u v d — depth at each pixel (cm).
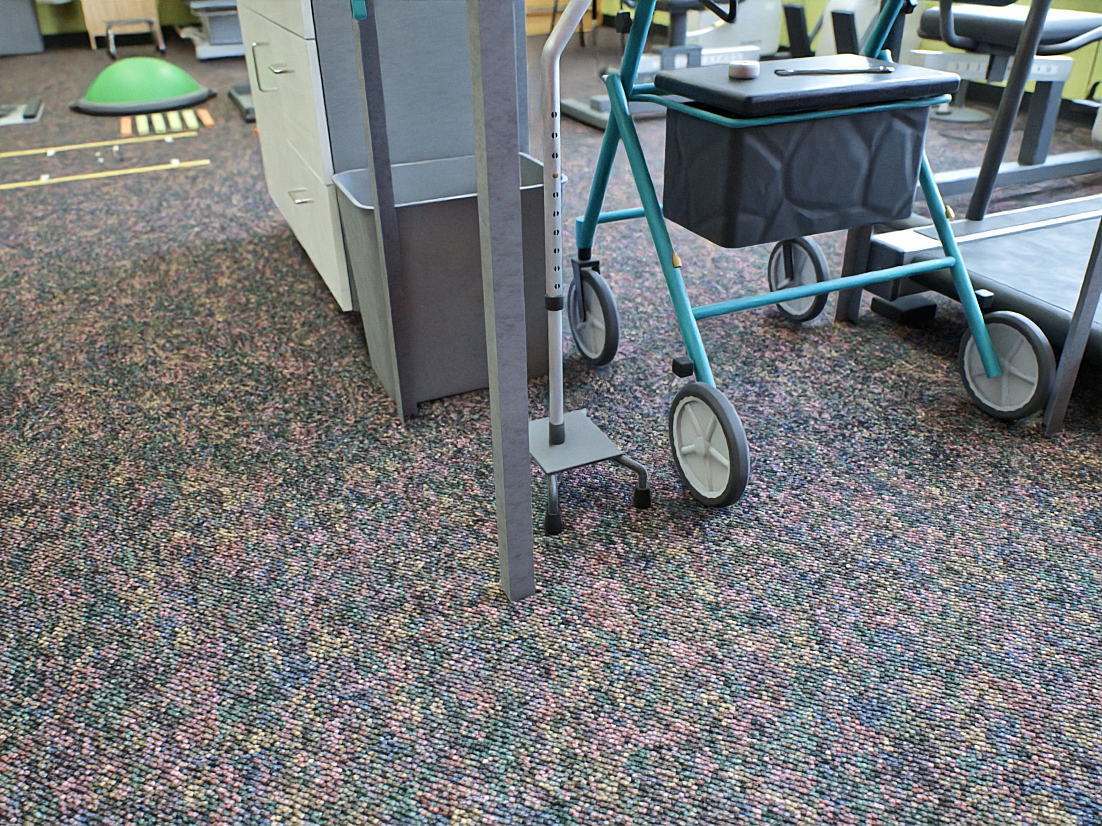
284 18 167.7
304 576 122.5
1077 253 177.6
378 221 140.9
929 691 102.0
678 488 139.2
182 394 170.4
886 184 142.9
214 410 164.6
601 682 104.5
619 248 238.2
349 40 155.2
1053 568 120.3
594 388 168.8
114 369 180.7
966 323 191.3
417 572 122.8
